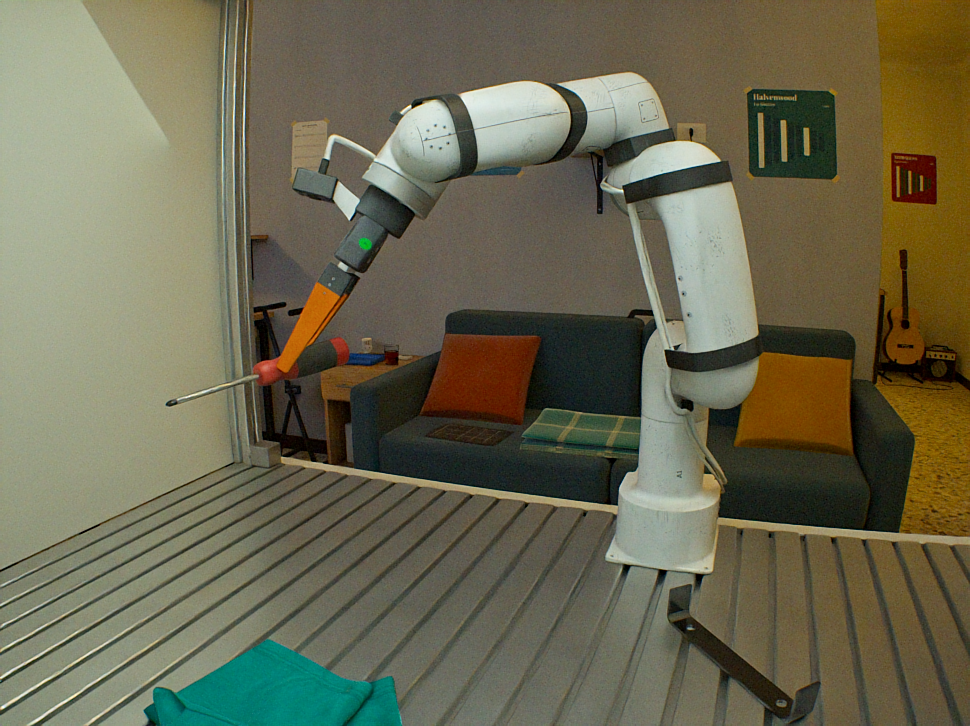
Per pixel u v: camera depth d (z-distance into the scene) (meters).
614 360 2.641
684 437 0.761
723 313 0.632
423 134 0.593
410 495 1.027
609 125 0.675
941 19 3.741
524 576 0.767
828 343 2.340
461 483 2.306
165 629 0.625
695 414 0.758
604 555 0.815
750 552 0.805
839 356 2.332
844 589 0.714
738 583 0.749
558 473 2.174
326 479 1.068
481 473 2.271
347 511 0.946
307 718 0.497
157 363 0.958
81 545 0.789
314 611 0.683
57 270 0.770
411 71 2.962
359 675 0.578
